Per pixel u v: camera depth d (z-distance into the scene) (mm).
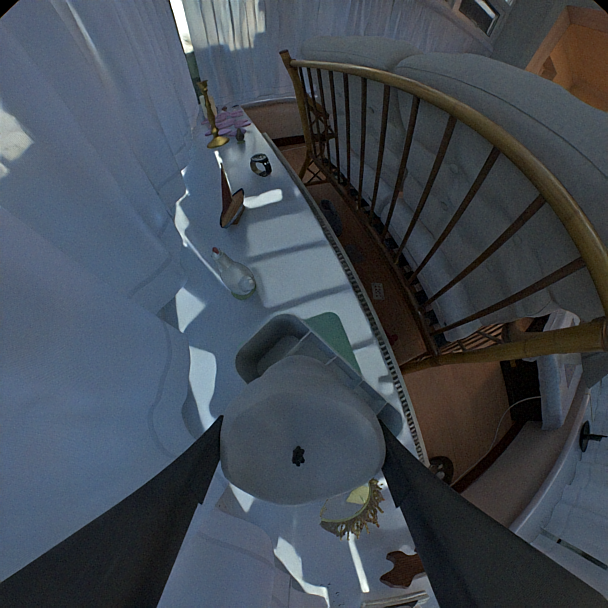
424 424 747
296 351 268
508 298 200
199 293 362
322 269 382
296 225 414
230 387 313
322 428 72
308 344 272
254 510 241
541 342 139
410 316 903
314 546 212
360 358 333
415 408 772
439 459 669
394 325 888
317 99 936
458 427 731
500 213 196
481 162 153
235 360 226
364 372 326
